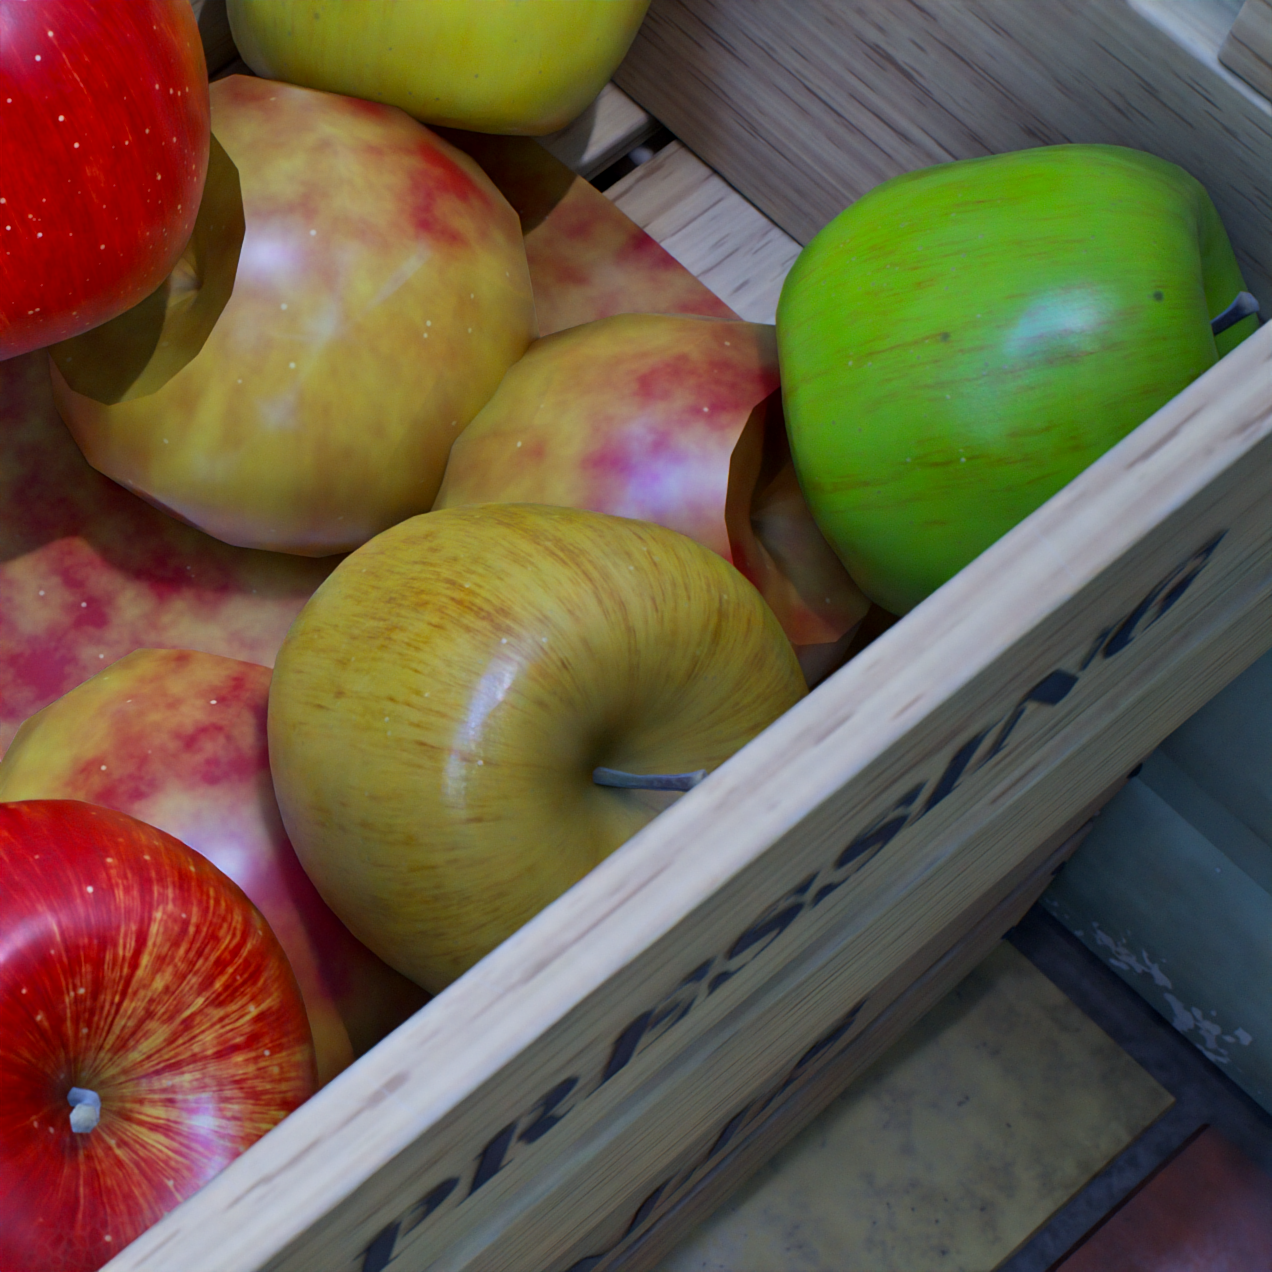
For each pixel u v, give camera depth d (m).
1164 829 0.558
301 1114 0.252
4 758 0.403
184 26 0.371
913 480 0.374
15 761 0.393
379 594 0.343
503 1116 0.275
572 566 0.331
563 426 0.404
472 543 0.339
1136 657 0.340
